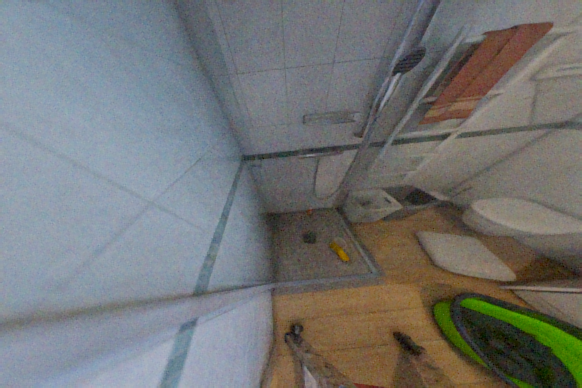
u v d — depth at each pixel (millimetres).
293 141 757
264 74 502
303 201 1360
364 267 997
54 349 72
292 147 791
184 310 157
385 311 793
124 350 133
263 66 483
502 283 851
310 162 907
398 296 844
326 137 753
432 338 693
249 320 453
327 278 955
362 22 417
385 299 838
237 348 344
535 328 635
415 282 896
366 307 815
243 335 390
